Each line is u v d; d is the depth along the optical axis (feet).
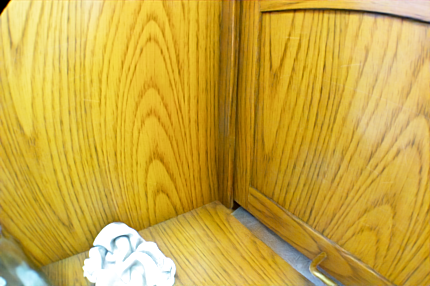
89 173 0.936
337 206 0.885
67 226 0.933
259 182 1.279
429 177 0.521
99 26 0.657
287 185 1.103
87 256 1.037
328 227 0.954
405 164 0.590
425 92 0.458
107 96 0.848
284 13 0.762
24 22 0.401
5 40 0.375
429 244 0.545
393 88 0.548
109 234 0.998
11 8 0.321
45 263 0.873
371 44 0.546
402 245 0.648
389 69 0.533
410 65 0.466
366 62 0.591
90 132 0.863
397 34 0.454
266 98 1.035
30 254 0.785
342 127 0.764
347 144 0.769
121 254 0.956
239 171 1.373
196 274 1.059
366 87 0.629
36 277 0.783
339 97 0.731
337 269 0.939
